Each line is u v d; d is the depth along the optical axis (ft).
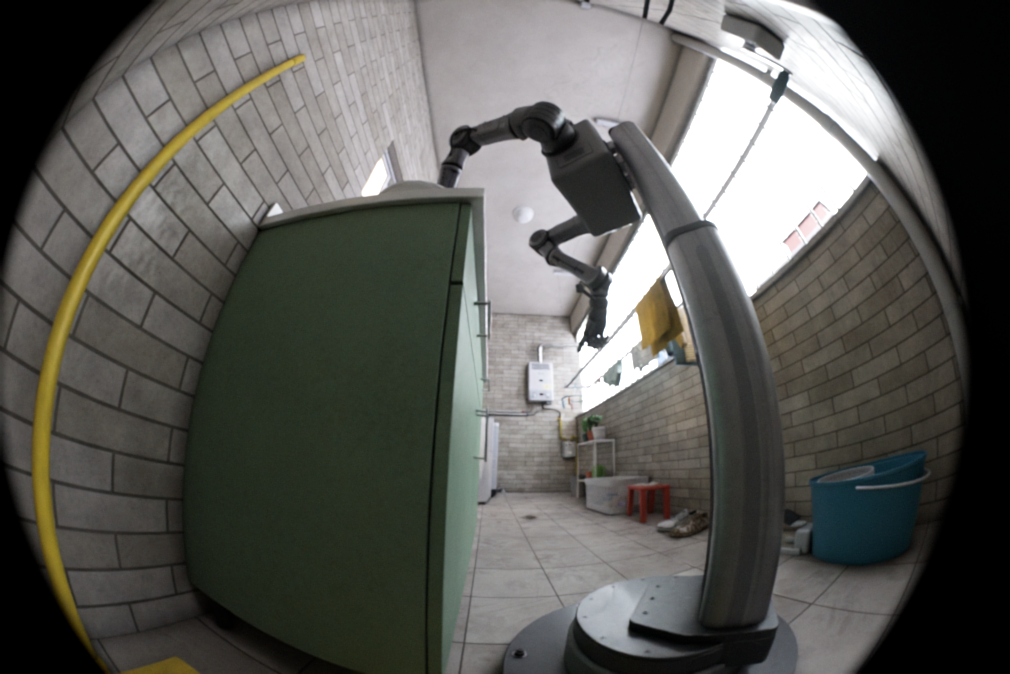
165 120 0.391
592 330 2.721
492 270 11.574
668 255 1.381
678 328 3.410
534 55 3.629
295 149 1.615
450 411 1.048
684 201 1.250
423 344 1.140
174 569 0.599
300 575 0.789
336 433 1.014
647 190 1.471
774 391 0.763
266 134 1.228
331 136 2.046
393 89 3.049
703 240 1.102
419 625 0.738
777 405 0.743
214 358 1.150
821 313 1.713
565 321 14.756
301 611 0.719
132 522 0.449
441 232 1.365
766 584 0.475
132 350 0.631
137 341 0.662
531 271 11.476
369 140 2.853
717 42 1.185
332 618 0.723
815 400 1.815
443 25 2.941
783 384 2.435
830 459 1.402
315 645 0.653
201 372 1.121
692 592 0.912
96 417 0.380
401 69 3.056
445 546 0.882
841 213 1.008
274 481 0.934
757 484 0.691
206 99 0.572
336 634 0.692
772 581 0.468
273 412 1.043
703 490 3.931
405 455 0.985
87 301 0.317
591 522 5.170
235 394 1.074
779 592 0.797
